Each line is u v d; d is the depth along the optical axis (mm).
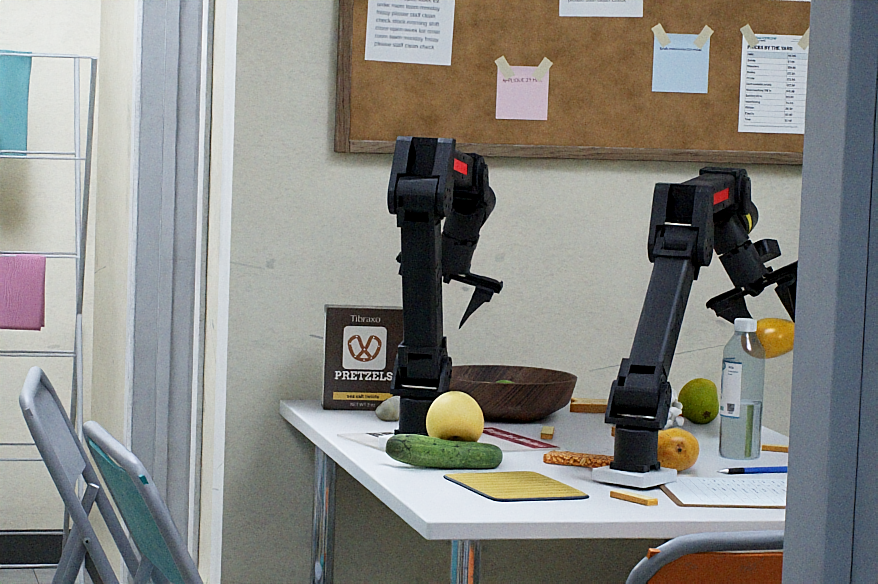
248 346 4413
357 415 4271
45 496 6571
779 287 4037
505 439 4043
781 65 4559
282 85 4381
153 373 5703
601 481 3673
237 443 4425
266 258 4404
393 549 4506
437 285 3869
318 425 4144
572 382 4266
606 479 3666
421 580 4524
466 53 4431
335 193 4420
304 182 4406
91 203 6523
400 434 3761
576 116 4486
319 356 4442
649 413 3677
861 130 944
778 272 4063
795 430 1019
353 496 4481
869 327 949
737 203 4026
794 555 1018
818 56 1001
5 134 6294
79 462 4245
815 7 1005
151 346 5696
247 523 4443
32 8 6442
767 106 4561
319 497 4374
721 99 4542
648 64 4506
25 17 6440
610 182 4528
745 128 4556
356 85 4393
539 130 4473
